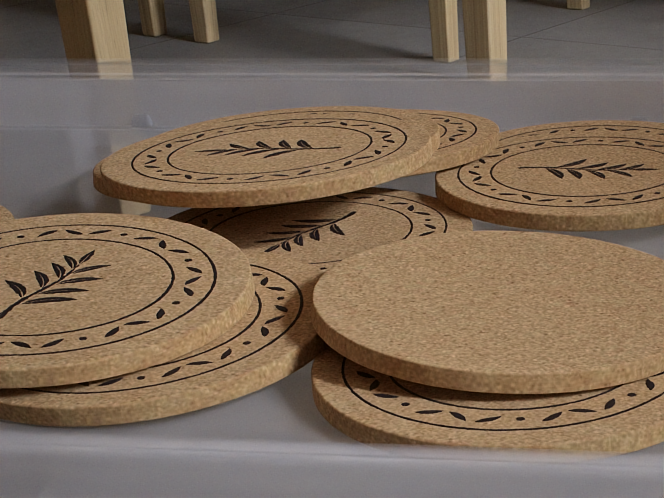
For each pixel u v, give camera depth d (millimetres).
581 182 492
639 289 398
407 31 2217
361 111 545
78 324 377
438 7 1976
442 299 387
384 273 403
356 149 469
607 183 490
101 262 411
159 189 438
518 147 533
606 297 392
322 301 384
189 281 400
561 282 401
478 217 476
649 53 2030
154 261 412
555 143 536
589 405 349
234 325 389
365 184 444
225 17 2362
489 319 376
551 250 423
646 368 359
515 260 415
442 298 388
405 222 476
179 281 400
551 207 469
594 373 352
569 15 2293
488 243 426
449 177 502
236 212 491
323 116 516
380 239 462
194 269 407
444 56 2004
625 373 356
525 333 369
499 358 355
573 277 405
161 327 376
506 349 360
